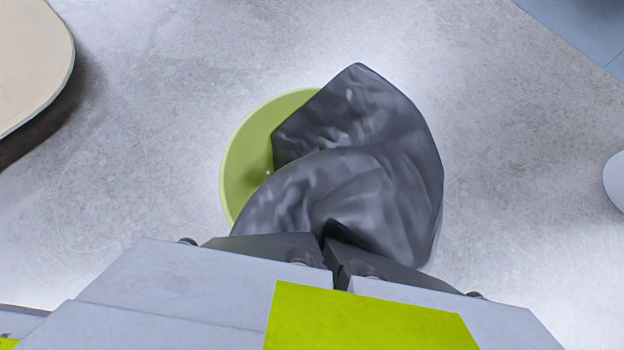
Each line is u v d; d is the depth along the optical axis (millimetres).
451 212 215
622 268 202
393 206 119
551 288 199
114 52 262
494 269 203
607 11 1355
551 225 211
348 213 115
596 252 205
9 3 273
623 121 233
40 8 252
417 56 255
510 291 199
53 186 227
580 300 196
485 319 64
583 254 205
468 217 214
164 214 219
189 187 224
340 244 117
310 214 139
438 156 144
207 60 257
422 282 82
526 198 217
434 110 239
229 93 247
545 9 1365
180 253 64
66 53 238
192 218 217
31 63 253
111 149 235
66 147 236
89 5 278
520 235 209
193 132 238
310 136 196
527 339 61
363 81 173
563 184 219
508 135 232
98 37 267
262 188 142
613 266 202
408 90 245
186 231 215
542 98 240
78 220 218
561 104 239
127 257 59
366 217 114
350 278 71
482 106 239
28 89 246
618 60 1278
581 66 249
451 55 254
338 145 192
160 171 228
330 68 253
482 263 204
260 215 138
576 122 234
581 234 209
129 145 235
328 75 251
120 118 243
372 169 127
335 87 178
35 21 260
